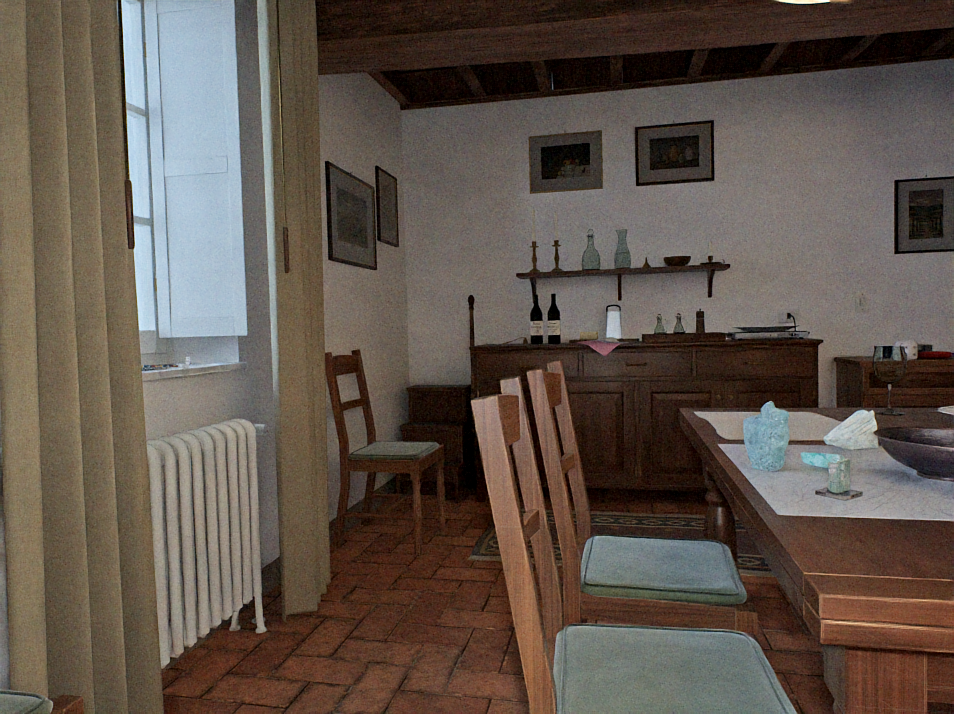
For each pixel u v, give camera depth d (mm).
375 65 2818
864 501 911
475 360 3815
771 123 3866
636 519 3404
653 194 4024
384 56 2720
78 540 1333
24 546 1237
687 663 1098
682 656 1122
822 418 1662
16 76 1218
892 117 3730
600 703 988
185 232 2340
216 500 2006
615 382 3653
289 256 2247
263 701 1823
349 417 3410
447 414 4104
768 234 3895
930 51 3610
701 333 3612
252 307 2515
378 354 3844
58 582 1344
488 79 4114
